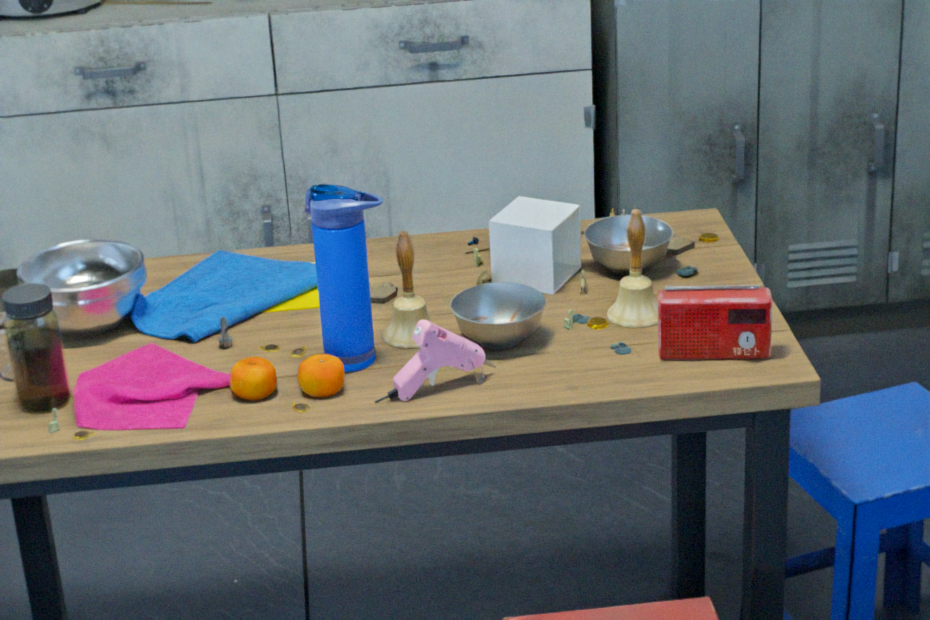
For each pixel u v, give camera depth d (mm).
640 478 3563
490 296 2553
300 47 3637
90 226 3752
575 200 3843
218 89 3656
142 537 3458
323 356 2399
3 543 3463
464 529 3428
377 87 3693
